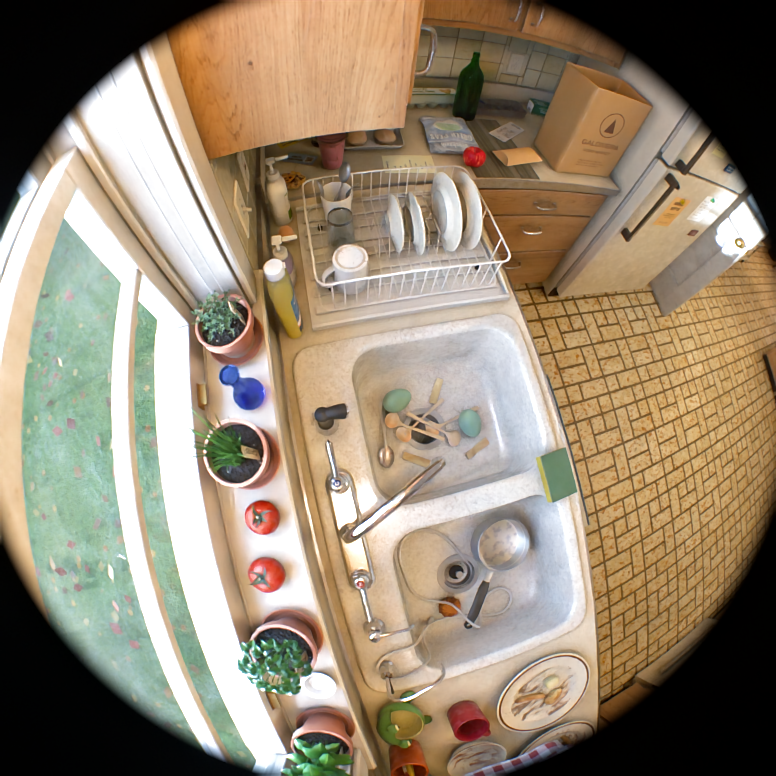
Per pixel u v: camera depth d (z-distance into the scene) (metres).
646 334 1.973
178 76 0.252
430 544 0.893
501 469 0.937
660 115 0.740
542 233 1.424
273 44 0.279
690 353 1.965
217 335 0.573
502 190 1.130
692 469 1.707
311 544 0.685
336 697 0.464
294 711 0.446
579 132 0.897
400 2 0.248
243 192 0.672
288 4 0.226
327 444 0.683
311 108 0.397
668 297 1.934
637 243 1.361
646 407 1.816
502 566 0.849
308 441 0.761
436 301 0.885
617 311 2.004
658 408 1.820
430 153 1.074
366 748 0.424
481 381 1.031
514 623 0.751
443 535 0.895
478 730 0.510
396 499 0.557
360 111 0.421
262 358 0.648
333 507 0.705
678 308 2.076
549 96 1.216
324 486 0.734
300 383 0.798
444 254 0.922
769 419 1.862
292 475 0.679
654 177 0.924
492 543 0.895
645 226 1.221
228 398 0.622
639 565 1.525
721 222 1.273
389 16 0.269
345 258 0.768
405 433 0.978
